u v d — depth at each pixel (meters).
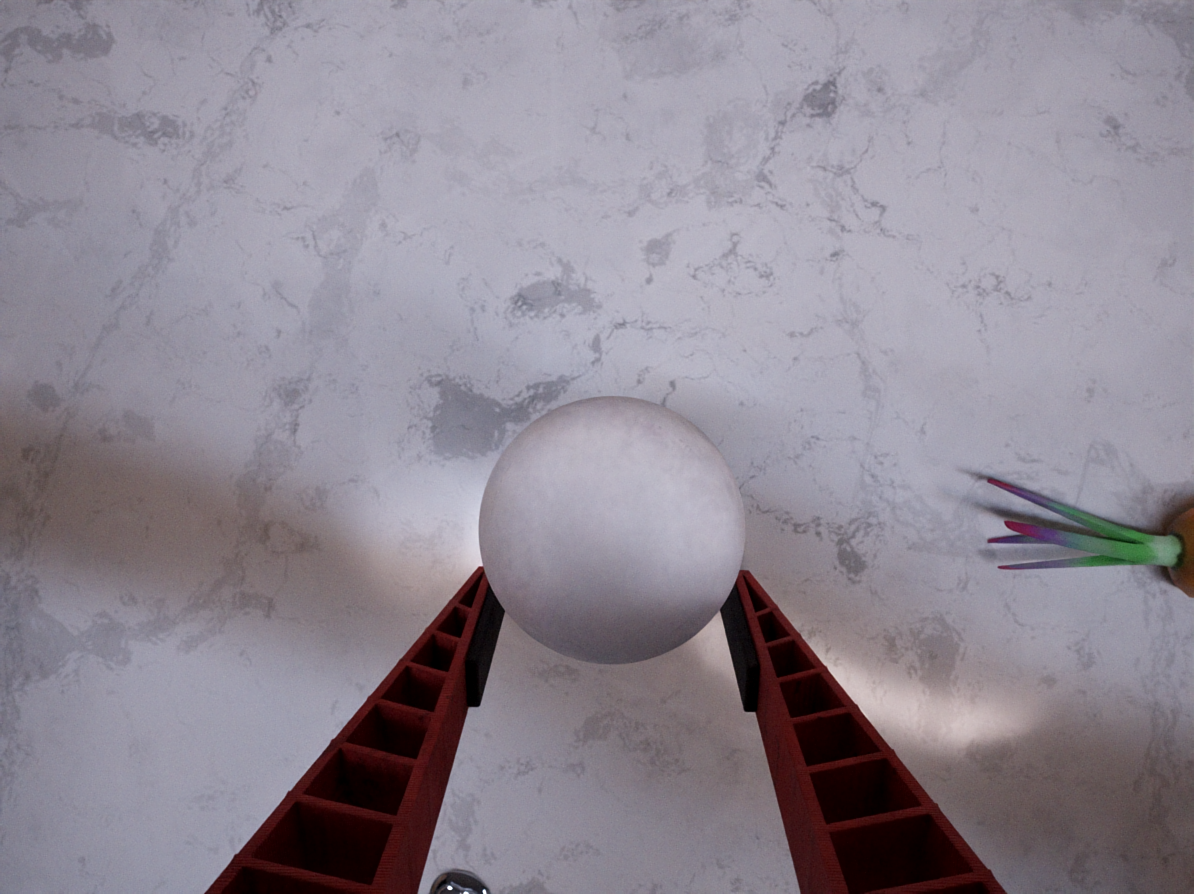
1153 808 0.259
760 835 0.266
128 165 0.285
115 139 0.286
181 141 0.285
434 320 0.278
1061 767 0.261
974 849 0.262
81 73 0.287
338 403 0.279
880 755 0.104
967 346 0.267
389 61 0.281
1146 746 0.260
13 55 0.289
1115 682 0.261
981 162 0.269
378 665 0.275
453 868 0.271
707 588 0.125
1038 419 0.265
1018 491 0.251
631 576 0.122
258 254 0.282
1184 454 0.262
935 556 0.266
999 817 0.262
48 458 0.284
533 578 0.124
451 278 0.278
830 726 0.112
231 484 0.280
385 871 0.086
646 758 0.269
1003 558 0.264
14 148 0.288
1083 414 0.264
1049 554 0.264
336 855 0.096
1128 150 0.266
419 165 0.280
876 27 0.272
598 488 0.123
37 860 0.279
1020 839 0.261
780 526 0.269
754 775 0.267
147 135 0.285
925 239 0.269
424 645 0.129
